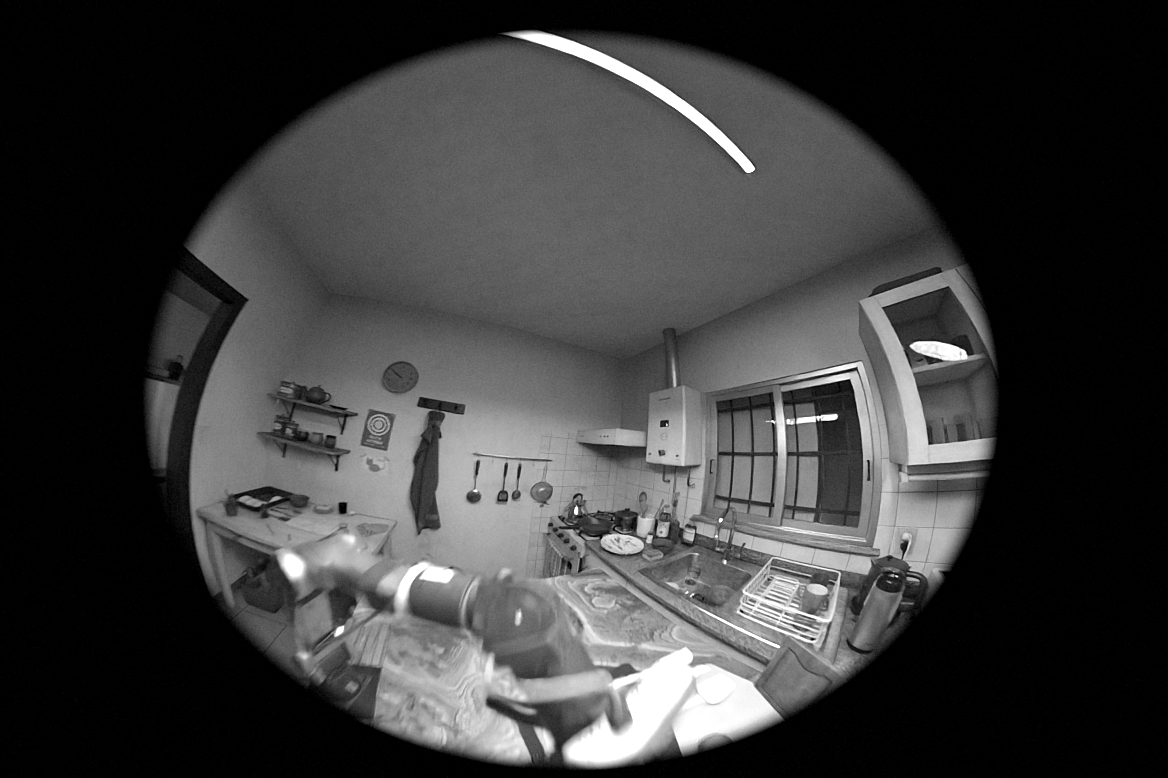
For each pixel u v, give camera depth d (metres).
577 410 1.785
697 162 0.319
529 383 1.644
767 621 0.244
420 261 0.874
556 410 1.700
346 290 1.000
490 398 1.486
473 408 1.417
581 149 0.346
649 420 1.351
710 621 0.321
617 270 0.955
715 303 1.058
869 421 0.400
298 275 0.607
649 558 0.779
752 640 0.195
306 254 0.559
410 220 0.589
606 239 0.760
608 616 0.400
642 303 1.205
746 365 0.981
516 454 1.487
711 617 0.338
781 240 0.500
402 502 1.055
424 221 0.614
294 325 0.745
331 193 0.296
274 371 0.666
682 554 0.810
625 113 0.199
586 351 1.954
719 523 0.676
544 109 0.198
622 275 0.987
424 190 0.453
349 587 0.077
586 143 0.322
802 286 0.658
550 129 0.272
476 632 0.073
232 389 0.362
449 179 0.429
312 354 0.902
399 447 1.134
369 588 0.079
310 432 0.838
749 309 0.973
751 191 0.353
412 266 0.903
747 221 0.486
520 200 0.569
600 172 0.434
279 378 0.720
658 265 0.871
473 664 0.176
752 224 0.489
